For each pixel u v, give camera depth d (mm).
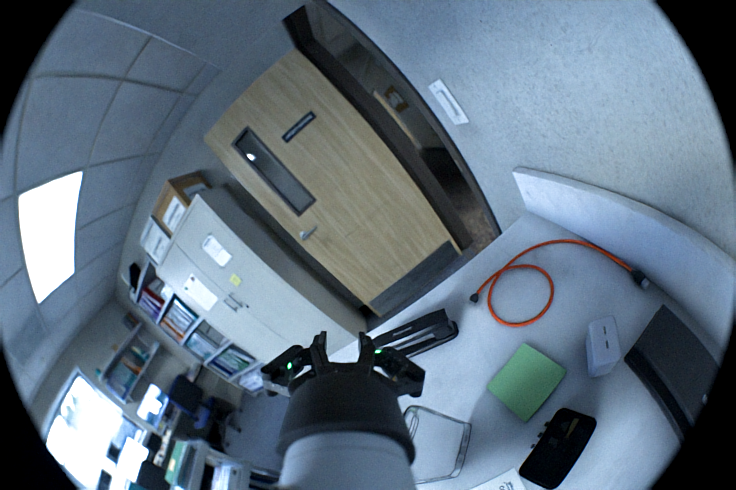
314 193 1436
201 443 598
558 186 245
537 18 94
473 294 340
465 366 267
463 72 287
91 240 895
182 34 88
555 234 296
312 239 1554
